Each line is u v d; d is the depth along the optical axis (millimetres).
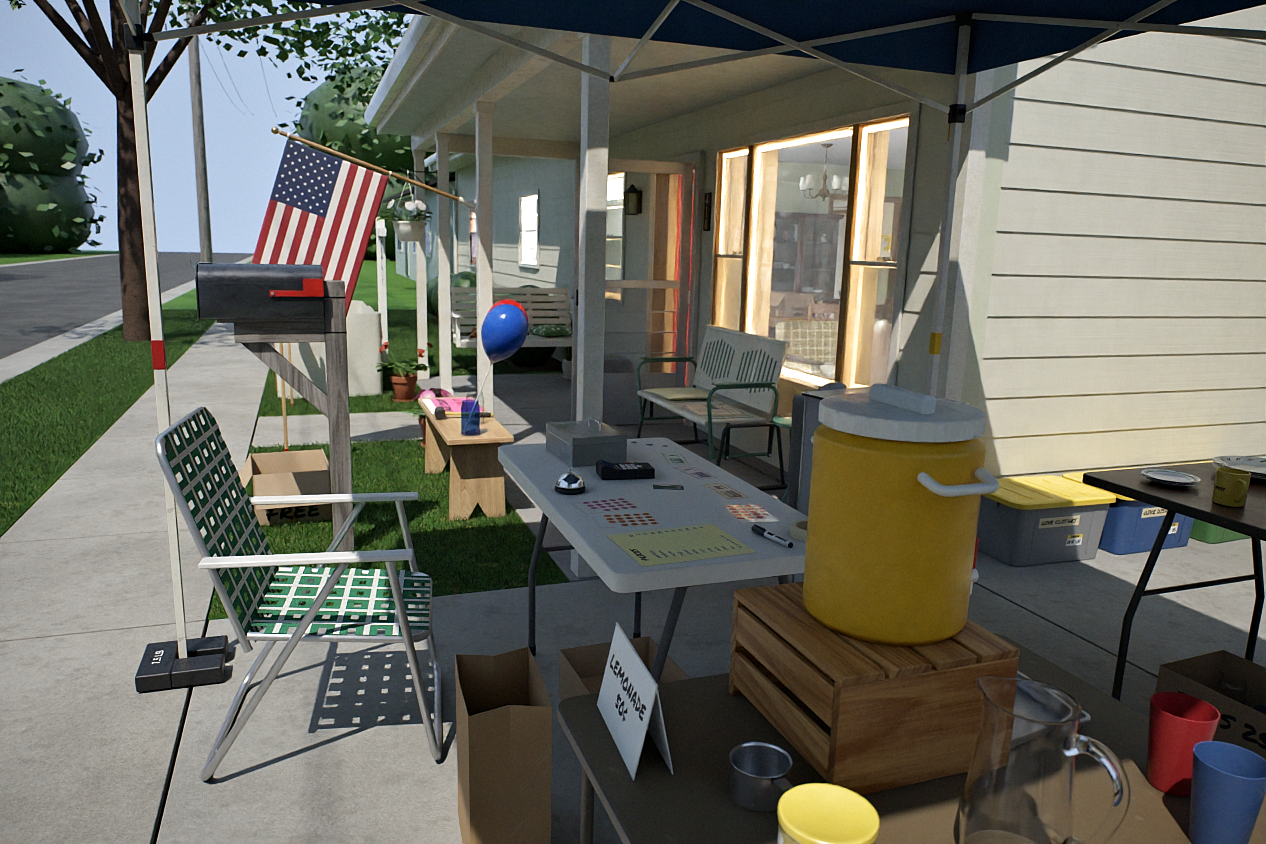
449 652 3082
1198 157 4489
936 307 3607
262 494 4278
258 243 5264
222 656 2873
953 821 1094
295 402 7523
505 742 1914
